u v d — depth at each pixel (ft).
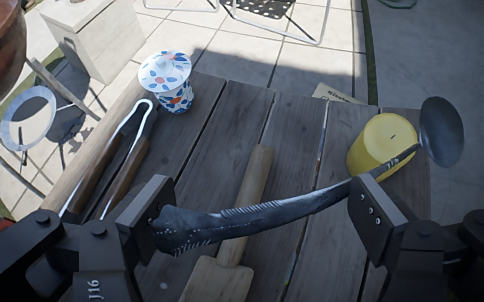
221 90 1.269
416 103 2.970
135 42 4.261
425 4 5.139
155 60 0.992
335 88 3.472
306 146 0.950
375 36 4.373
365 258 0.470
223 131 1.041
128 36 4.059
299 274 0.465
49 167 2.148
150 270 0.456
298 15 5.124
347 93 3.363
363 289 0.357
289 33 4.553
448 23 4.435
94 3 3.309
